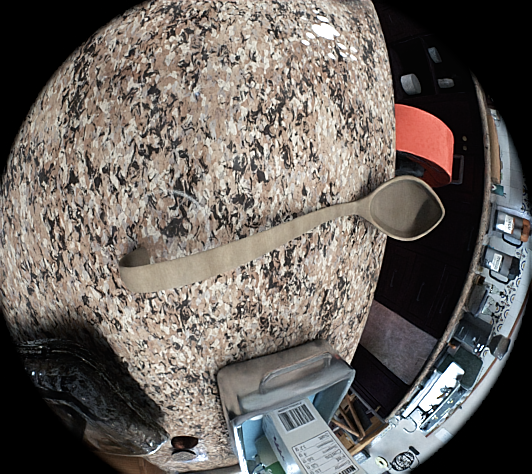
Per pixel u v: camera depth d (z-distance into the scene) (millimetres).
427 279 1193
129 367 168
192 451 250
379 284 1646
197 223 161
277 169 174
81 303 134
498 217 746
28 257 100
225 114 143
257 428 238
